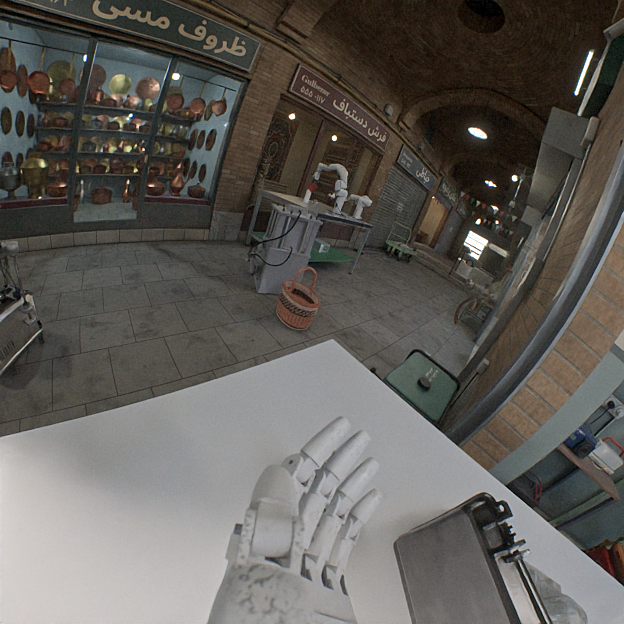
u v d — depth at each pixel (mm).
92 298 1495
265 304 2314
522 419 520
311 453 109
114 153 2808
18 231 1376
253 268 2667
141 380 1160
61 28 645
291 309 2037
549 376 462
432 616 107
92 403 897
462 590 97
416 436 499
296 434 428
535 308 880
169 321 1654
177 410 381
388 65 3054
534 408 493
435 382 1326
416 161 5405
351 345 2191
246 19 1538
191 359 1444
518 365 576
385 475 393
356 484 119
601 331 344
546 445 452
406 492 365
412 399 1136
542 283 971
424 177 6123
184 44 1404
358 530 110
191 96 3218
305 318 2056
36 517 124
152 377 1211
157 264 2275
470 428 694
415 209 7068
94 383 991
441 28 1936
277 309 2229
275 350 1804
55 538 121
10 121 1021
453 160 6215
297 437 422
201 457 326
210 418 395
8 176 1096
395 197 5928
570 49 961
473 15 1557
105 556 139
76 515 159
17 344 726
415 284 5006
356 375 634
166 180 4015
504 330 1448
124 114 2649
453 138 5576
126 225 2378
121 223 2317
